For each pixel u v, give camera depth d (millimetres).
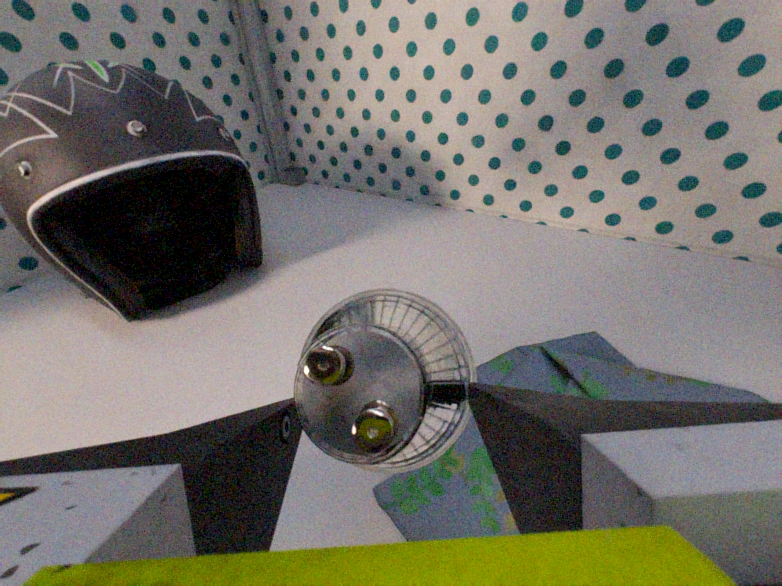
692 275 428
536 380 296
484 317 383
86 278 326
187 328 393
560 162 503
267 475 69
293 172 772
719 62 368
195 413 298
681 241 475
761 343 331
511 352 335
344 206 678
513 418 64
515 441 64
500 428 72
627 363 316
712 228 449
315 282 459
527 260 477
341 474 248
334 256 514
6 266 468
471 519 218
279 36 640
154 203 492
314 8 575
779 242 421
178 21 557
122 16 495
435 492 228
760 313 365
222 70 641
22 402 317
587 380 275
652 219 480
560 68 443
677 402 55
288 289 448
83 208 408
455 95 530
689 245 473
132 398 315
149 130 288
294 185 793
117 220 458
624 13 386
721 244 453
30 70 434
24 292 475
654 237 490
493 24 456
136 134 281
